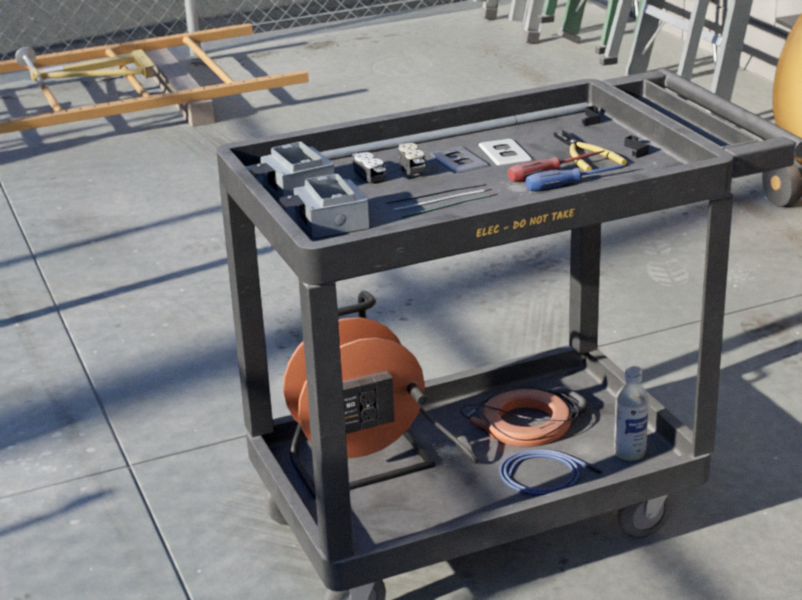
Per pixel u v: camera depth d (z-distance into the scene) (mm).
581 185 2585
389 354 2803
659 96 2899
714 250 2612
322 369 2379
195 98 5210
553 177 2560
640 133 2793
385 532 2721
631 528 2917
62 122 5050
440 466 2913
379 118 2791
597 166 2662
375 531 2725
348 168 2699
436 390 3115
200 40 5858
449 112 2836
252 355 2857
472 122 2867
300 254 2289
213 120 5250
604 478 2767
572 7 5858
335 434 2445
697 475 2836
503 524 2683
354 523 2751
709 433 2806
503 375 3172
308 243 2288
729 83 4900
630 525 2912
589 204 2450
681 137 2659
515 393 3095
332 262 2295
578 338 3180
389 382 2797
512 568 2878
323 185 2496
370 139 2791
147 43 5774
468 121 2863
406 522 2747
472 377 3140
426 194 2563
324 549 2568
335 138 2760
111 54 5665
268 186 2617
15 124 4986
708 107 2841
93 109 5075
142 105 5141
